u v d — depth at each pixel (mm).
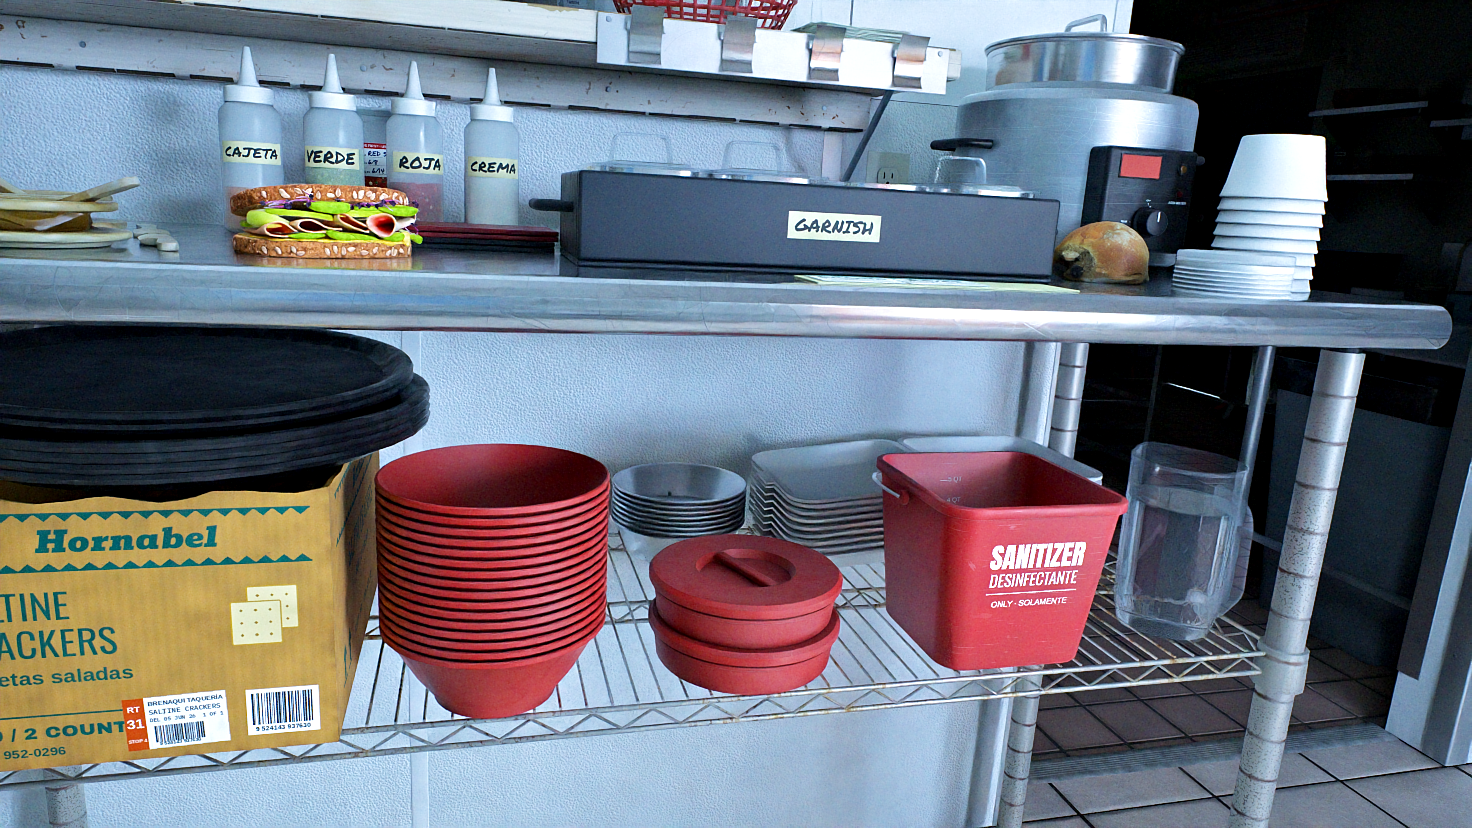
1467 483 1976
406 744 1411
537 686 829
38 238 679
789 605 884
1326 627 2599
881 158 1390
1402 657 2113
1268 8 5717
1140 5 6134
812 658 917
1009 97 1143
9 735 724
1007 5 1388
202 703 756
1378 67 5068
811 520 1174
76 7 973
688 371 1390
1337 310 901
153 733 751
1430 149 4794
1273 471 2743
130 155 1147
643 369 1372
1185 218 1120
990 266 911
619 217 810
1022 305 810
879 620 1573
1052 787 1874
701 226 830
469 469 924
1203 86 6272
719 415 1418
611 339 1350
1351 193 5227
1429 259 4801
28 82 1104
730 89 1265
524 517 760
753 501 1341
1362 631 2491
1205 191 6403
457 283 690
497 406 1330
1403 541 2376
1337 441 1002
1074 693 2249
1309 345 904
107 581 716
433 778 1434
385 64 1152
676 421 1403
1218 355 6295
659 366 1377
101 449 673
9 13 1037
